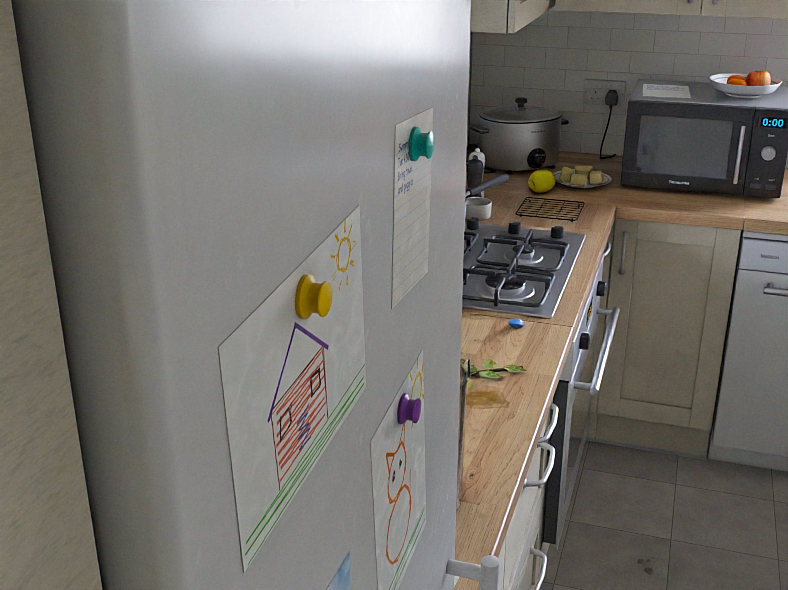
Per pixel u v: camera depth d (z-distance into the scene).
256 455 0.539
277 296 0.540
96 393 0.435
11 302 0.373
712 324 3.003
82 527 0.439
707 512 2.982
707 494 3.071
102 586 0.487
